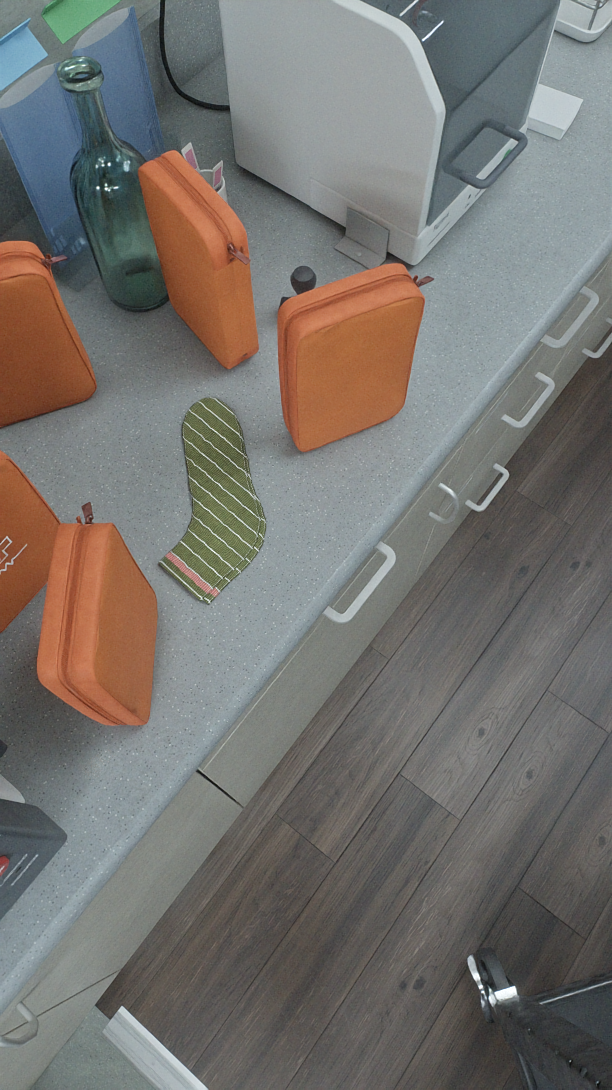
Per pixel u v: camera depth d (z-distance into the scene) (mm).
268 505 779
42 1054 1126
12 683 709
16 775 677
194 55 1007
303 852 1486
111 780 675
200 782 886
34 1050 1040
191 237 679
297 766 1549
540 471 1809
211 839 1283
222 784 1031
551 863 1477
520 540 1741
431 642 1649
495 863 1477
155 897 1137
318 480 790
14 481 607
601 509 1770
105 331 865
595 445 1836
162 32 926
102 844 654
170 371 844
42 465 798
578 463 1817
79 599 529
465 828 1502
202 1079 1344
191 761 684
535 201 938
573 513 1766
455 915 1442
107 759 682
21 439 811
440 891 1458
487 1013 1323
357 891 1459
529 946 1422
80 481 791
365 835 1498
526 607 1678
